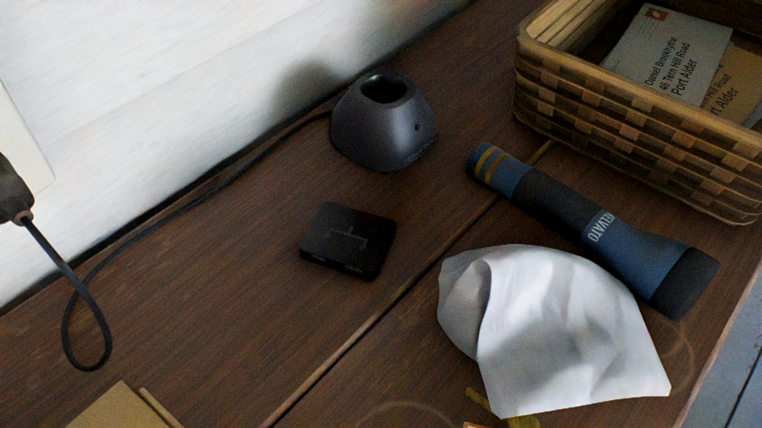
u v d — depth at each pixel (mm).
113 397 292
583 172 534
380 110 491
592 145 536
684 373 405
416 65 639
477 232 484
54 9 359
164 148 482
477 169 503
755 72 618
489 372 387
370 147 503
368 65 639
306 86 579
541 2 736
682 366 408
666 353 415
